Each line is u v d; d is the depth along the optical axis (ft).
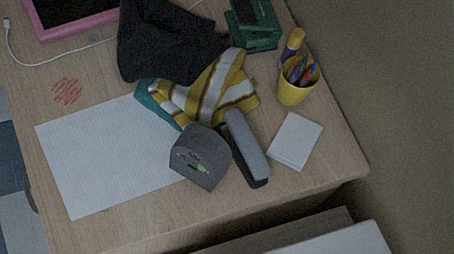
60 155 2.833
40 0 3.112
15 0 3.182
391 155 2.712
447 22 2.095
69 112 2.925
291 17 3.158
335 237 2.482
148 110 2.932
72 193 2.758
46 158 2.826
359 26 2.652
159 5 3.047
